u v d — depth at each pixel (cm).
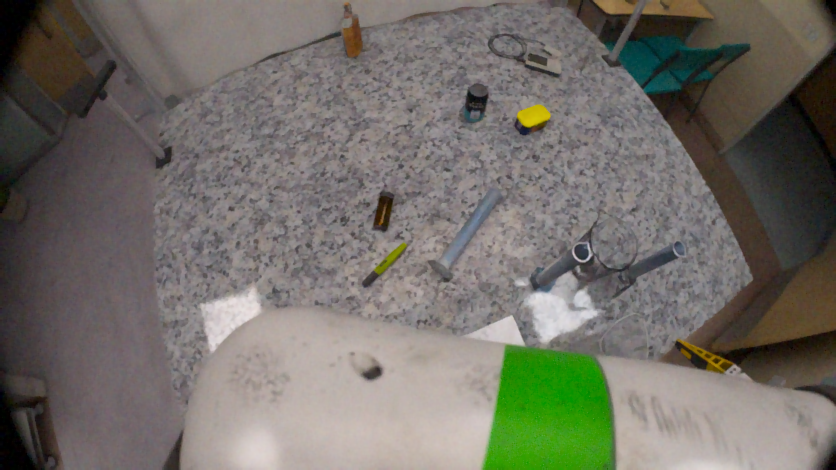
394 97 92.7
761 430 6.2
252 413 8.4
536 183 84.0
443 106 91.9
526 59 97.4
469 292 73.8
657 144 91.3
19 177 173.1
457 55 100.2
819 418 5.9
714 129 188.5
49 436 103.1
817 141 219.0
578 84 98.2
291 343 10.6
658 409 7.7
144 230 159.3
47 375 119.0
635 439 7.0
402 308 72.2
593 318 72.1
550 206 81.8
